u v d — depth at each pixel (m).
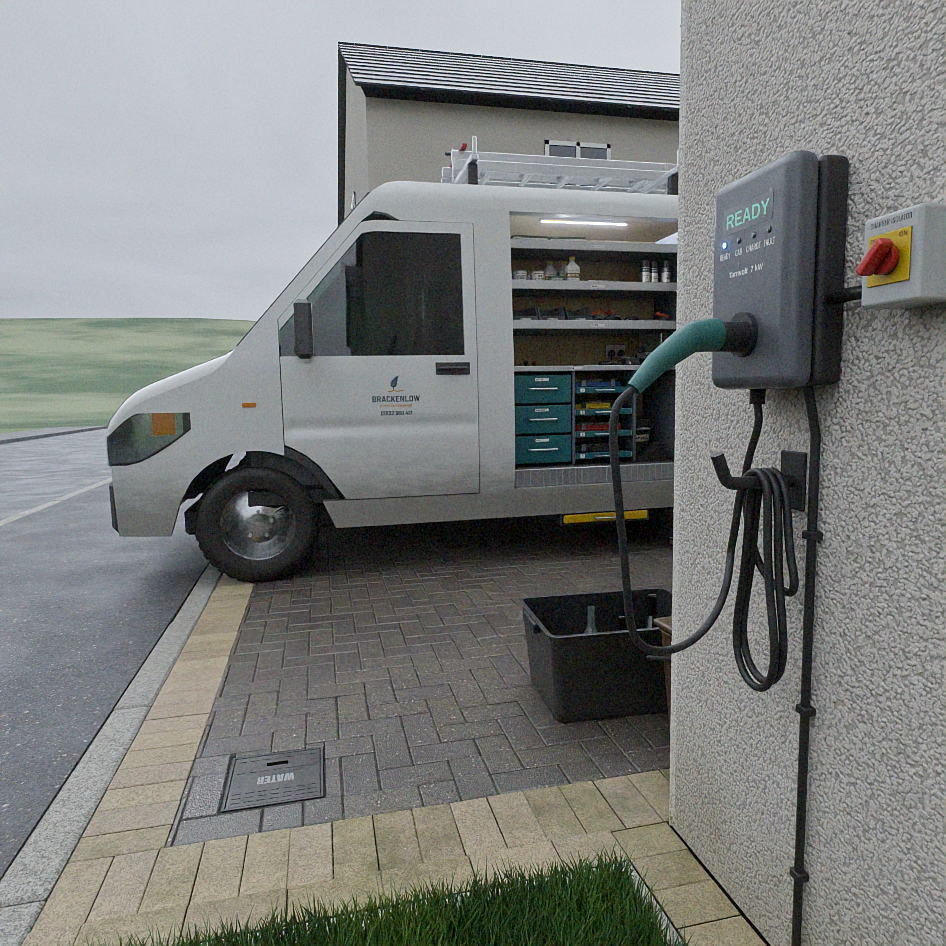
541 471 4.062
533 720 2.133
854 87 0.973
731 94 1.254
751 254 1.056
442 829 1.608
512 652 2.704
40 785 1.825
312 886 1.430
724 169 1.286
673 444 4.447
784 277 0.988
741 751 1.316
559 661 2.064
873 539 0.976
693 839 1.509
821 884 1.114
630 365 4.257
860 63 0.961
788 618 1.164
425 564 4.127
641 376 1.038
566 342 4.662
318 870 1.477
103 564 4.285
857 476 1.000
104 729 2.135
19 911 1.378
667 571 3.862
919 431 0.893
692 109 1.383
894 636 0.948
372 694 2.343
